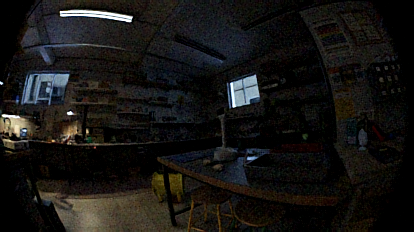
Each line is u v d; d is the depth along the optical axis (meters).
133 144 2.195
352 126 0.393
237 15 1.651
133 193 1.568
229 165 0.722
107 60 2.443
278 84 2.487
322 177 0.269
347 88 0.492
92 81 2.189
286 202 0.283
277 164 0.594
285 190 0.316
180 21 1.536
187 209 1.086
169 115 3.513
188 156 1.031
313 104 2.025
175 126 3.602
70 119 1.771
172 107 3.610
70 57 1.708
